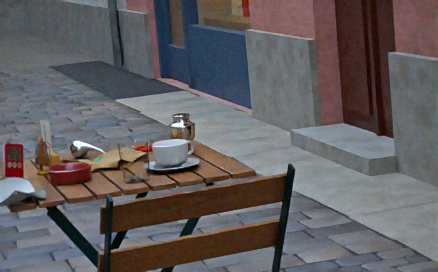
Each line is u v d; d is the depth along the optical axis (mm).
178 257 2401
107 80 11389
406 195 5542
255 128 7806
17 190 2638
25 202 2728
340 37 6957
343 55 6951
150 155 3178
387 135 6569
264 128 7775
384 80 6447
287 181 2384
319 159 6582
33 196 2736
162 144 2987
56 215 2776
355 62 6795
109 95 10248
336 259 4619
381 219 5141
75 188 2834
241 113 8503
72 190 2814
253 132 7660
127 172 2973
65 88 11053
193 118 8481
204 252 2421
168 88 10357
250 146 7168
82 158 3269
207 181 2824
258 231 2446
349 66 6887
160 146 2912
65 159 3070
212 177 2826
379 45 6447
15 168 3015
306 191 5820
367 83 6678
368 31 6622
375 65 6546
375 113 6611
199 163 3004
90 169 2918
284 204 2415
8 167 2992
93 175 2974
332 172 6221
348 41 6850
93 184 2862
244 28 9013
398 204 5384
